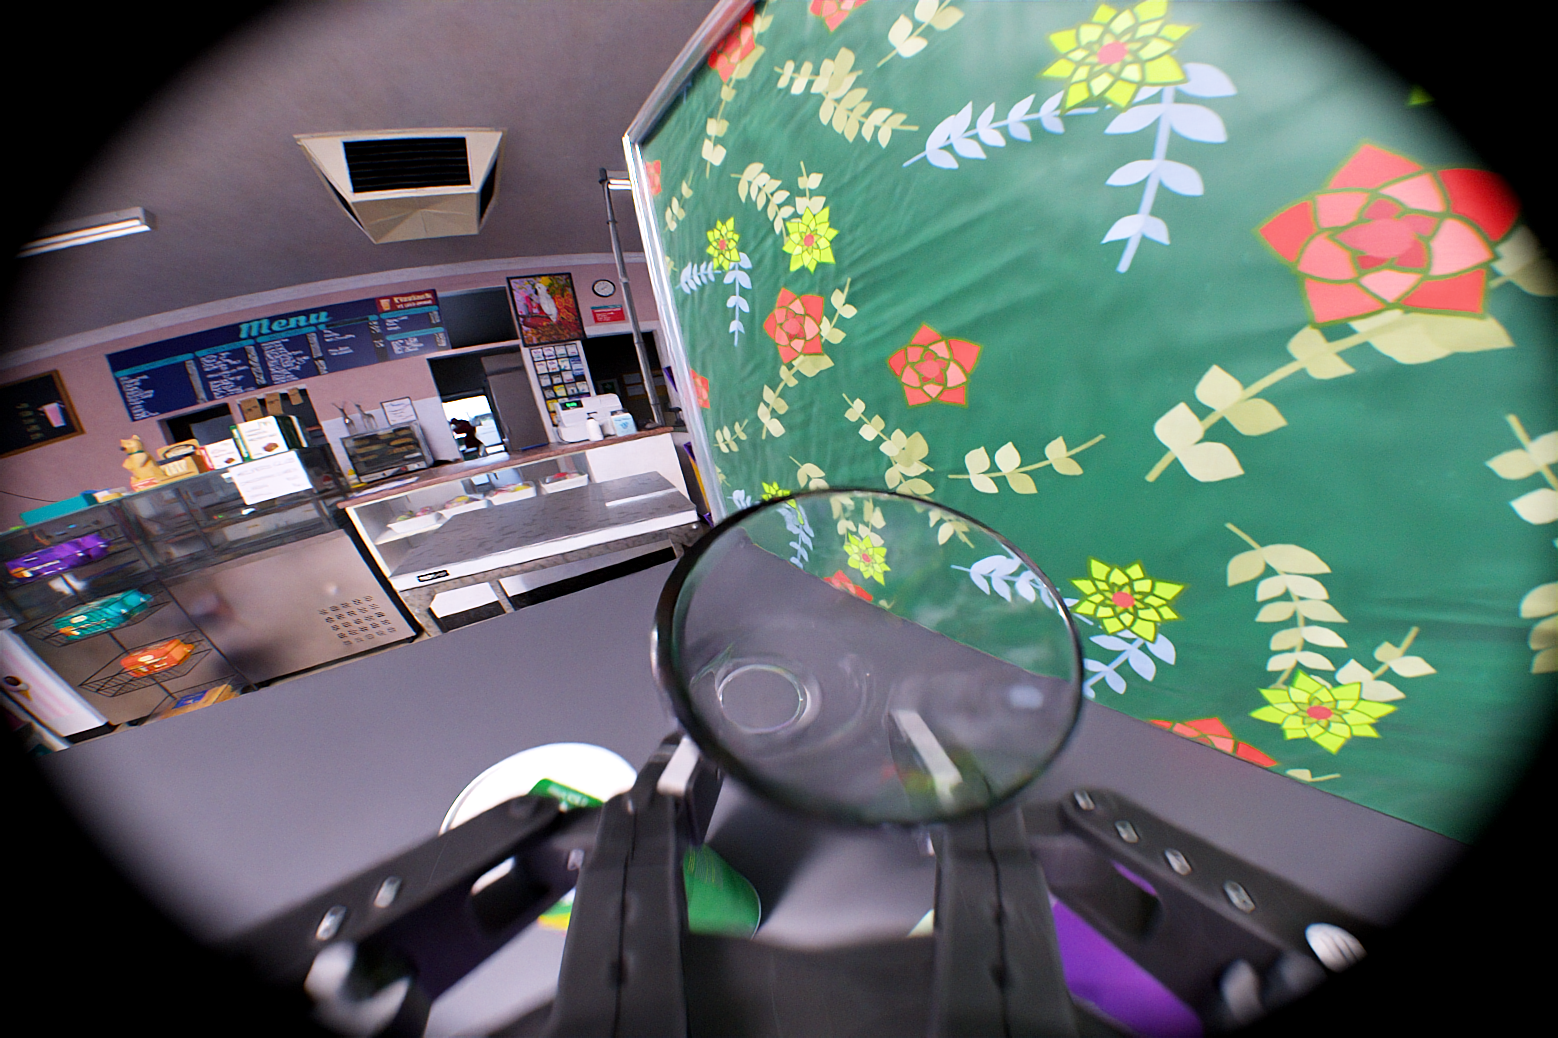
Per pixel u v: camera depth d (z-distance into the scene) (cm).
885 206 24.8
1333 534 13.3
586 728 31.5
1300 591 15.0
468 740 29.8
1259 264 11.9
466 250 276.9
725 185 35.7
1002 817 5.3
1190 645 20.5
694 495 306.8
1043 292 20.3
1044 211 17.8
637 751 28.8
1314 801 13.6
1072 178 15.7
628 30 92.2
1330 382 11.7
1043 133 15.2
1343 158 7.4
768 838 20.6
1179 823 15.8
